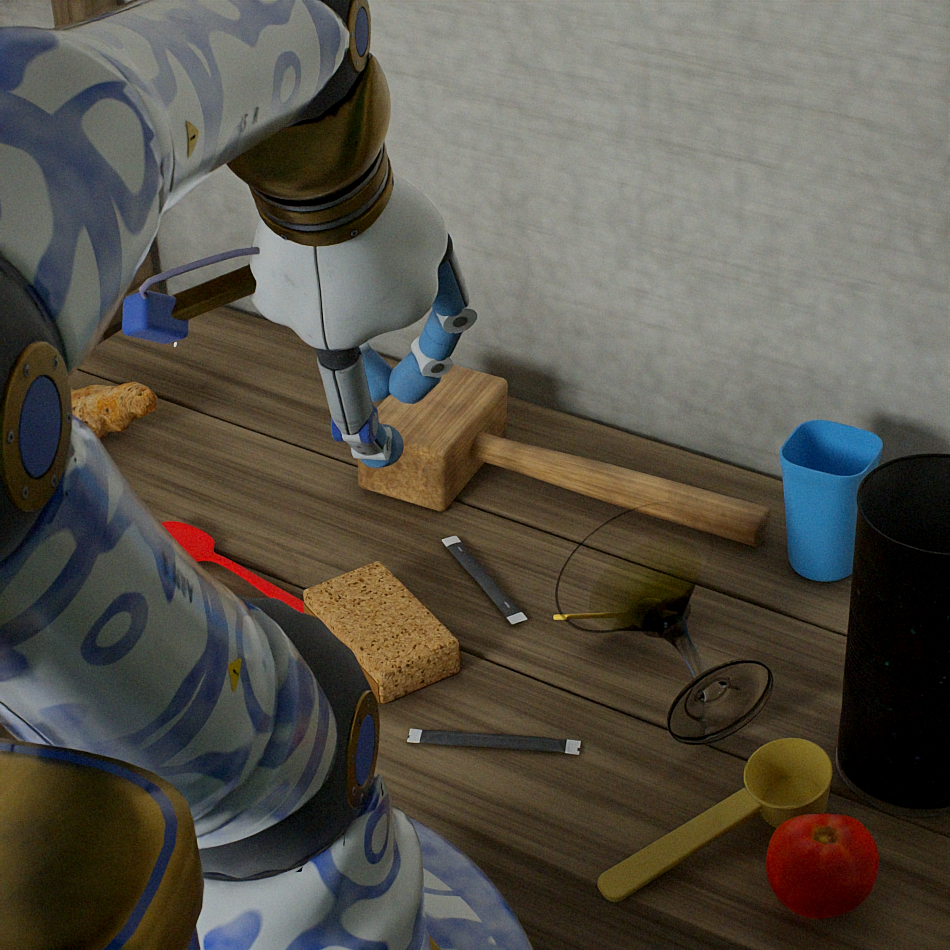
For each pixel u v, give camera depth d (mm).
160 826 537
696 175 1432
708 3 1355
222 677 639
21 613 513
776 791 1219
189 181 603
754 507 1437
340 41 729
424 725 1294
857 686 1184
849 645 1188
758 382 1493
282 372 1671
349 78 753
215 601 639
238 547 1467
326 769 743
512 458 1494
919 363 1403
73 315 499
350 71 750
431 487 1480
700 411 1539
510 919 947
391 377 973
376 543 1465
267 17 674
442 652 1317
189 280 1799
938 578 1103
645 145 1444
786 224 1409
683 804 1223
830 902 1107
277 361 1687
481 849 1215
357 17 746
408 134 1567
